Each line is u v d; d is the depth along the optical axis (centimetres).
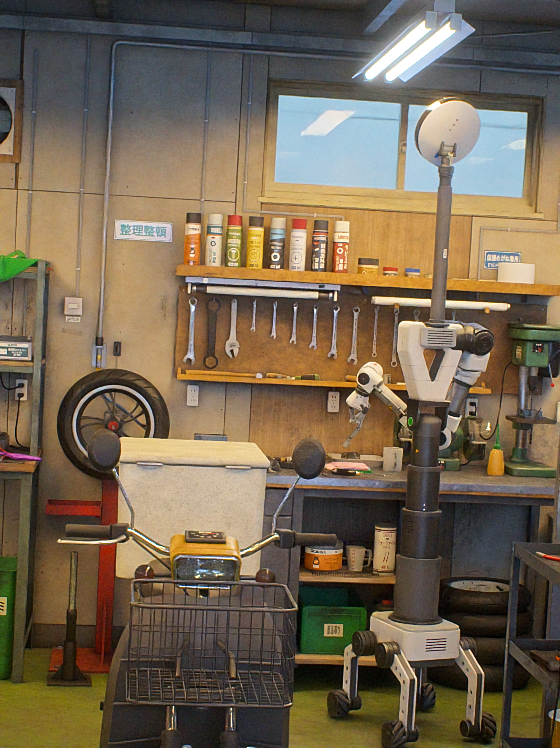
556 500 491.8
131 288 636.7
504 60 642.9
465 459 655.2
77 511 619.5
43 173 630.2
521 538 659.8
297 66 638.0
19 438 635.8
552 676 451.7
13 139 627.9
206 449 448.4
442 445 559.3
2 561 611.9
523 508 659.1
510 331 643.9
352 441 649.9
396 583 545.1
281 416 646.2
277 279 620.6
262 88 636.8
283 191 645.6
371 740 532.8
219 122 636.1
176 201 636.4
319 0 619.4
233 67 635.3
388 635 542.1
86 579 642.1
